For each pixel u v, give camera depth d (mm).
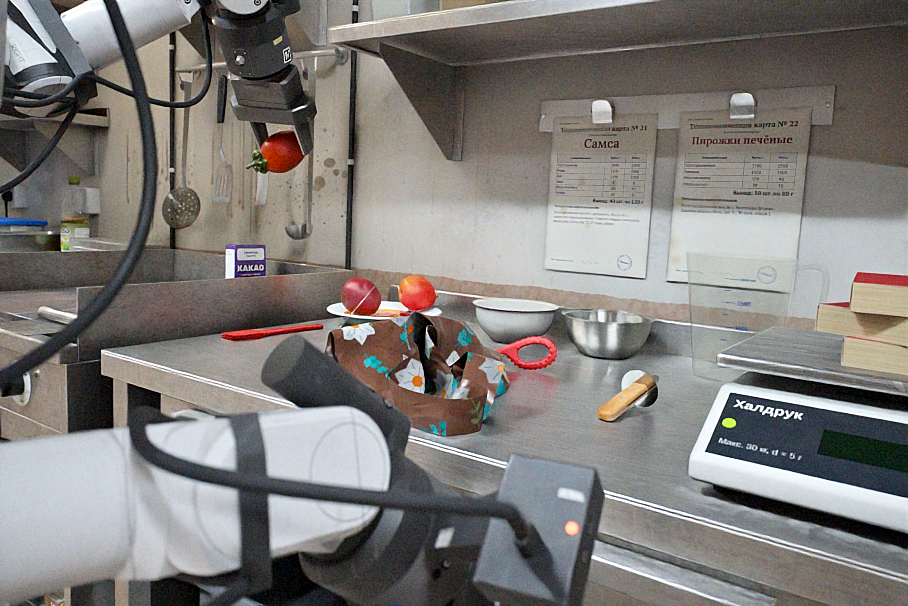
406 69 1400
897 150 1086
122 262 351
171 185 2129
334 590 411
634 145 1316
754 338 796
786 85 1168
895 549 550
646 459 727
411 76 1414
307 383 401
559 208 1413
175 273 2049
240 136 1955
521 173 1462
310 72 1686
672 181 1286
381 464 377
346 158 1736
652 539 616
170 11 856
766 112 1184
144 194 367
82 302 1145
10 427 1264
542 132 1428
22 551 275
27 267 1732
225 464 313
